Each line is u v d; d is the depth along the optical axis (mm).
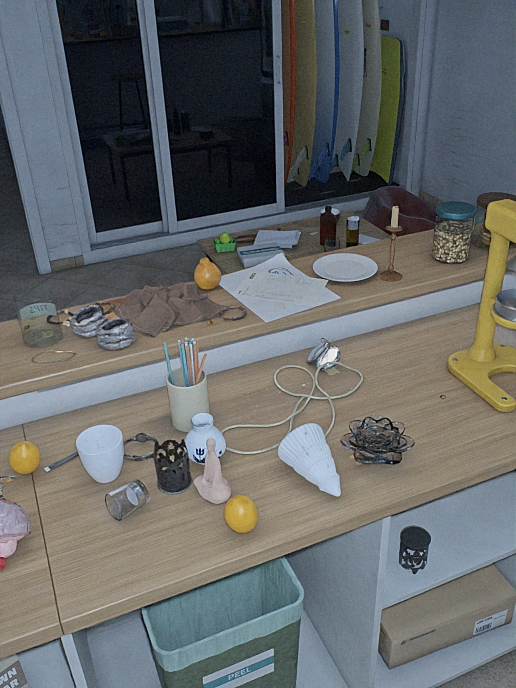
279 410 1492
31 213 4080
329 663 1807
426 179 5074
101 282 4154
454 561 1580
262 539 1174
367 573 1442
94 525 1217
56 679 1365
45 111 3850
